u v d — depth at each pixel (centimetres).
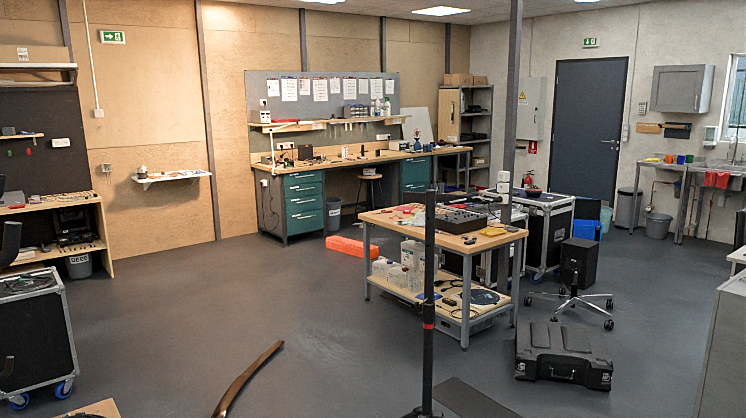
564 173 714.6
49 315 278.0
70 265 476.6
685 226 597.4
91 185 501.2
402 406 282.4
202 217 587.1
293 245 578.5
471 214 362.0
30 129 460.7
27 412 279.1
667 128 594.9
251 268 505.3
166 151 548.0
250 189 618.4
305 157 613.2
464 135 794.1
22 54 431.5
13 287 273.4
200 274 490.2
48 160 474.2
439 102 774.4
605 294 402.8
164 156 547.6
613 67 635.5
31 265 455.5
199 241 590.2
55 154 476.8
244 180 611.3
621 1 584.6
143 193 541.1
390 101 717.9
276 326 380.4
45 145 470.4
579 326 334.6
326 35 644.3
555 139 717.3
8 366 144.9
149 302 426.0
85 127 495.2
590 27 650.1
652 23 590.1
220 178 591.9
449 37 770.7
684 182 546.0
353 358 333.8
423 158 682.9
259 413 277.6
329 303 420.4
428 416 191.6
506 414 273.6
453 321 344.4
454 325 355.1
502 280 385.7
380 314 398.6
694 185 582.5
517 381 304.8
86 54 484.0
